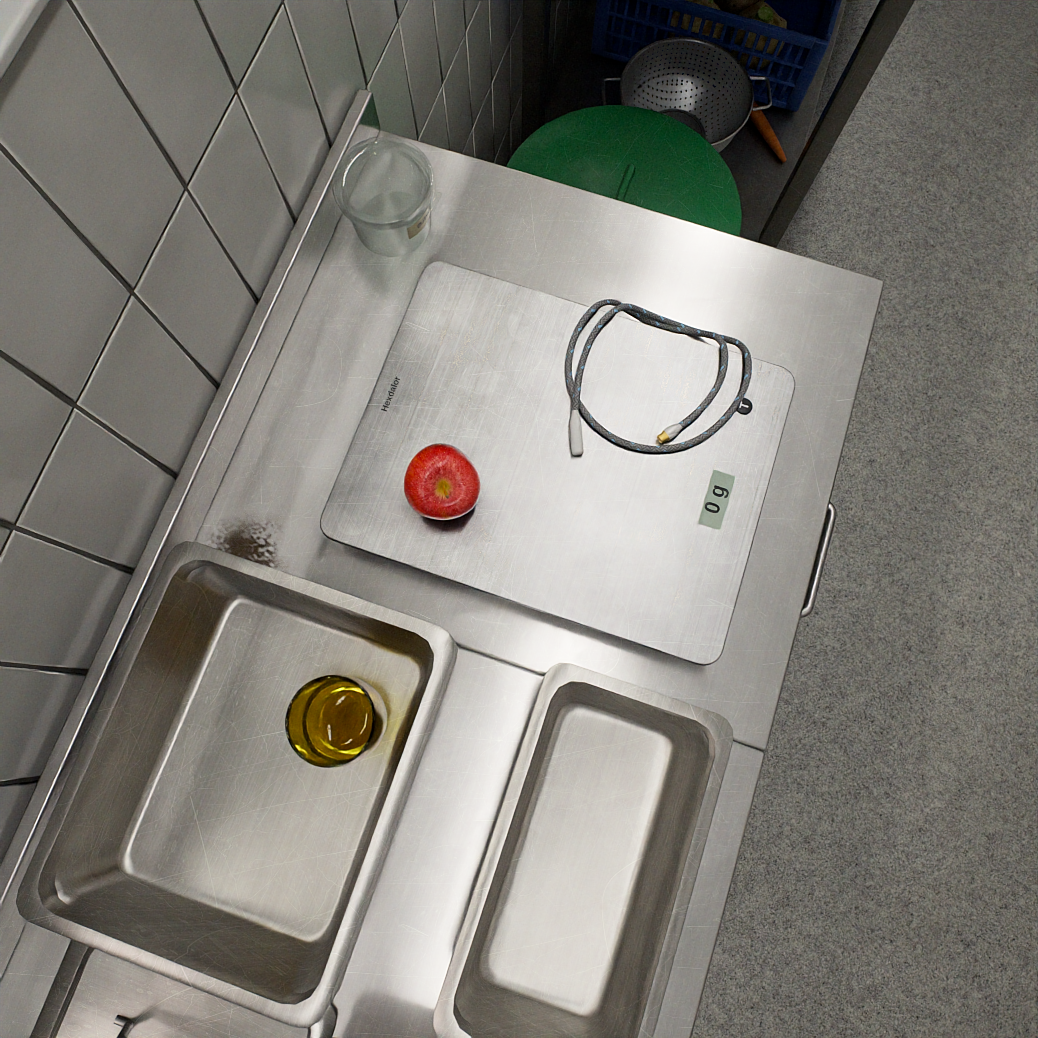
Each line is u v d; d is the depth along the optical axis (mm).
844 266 1917
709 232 916
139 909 654
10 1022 716
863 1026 1522
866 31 1174
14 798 692
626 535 778
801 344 883
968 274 1914
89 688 730
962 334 1876
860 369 876
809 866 1591
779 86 1785
